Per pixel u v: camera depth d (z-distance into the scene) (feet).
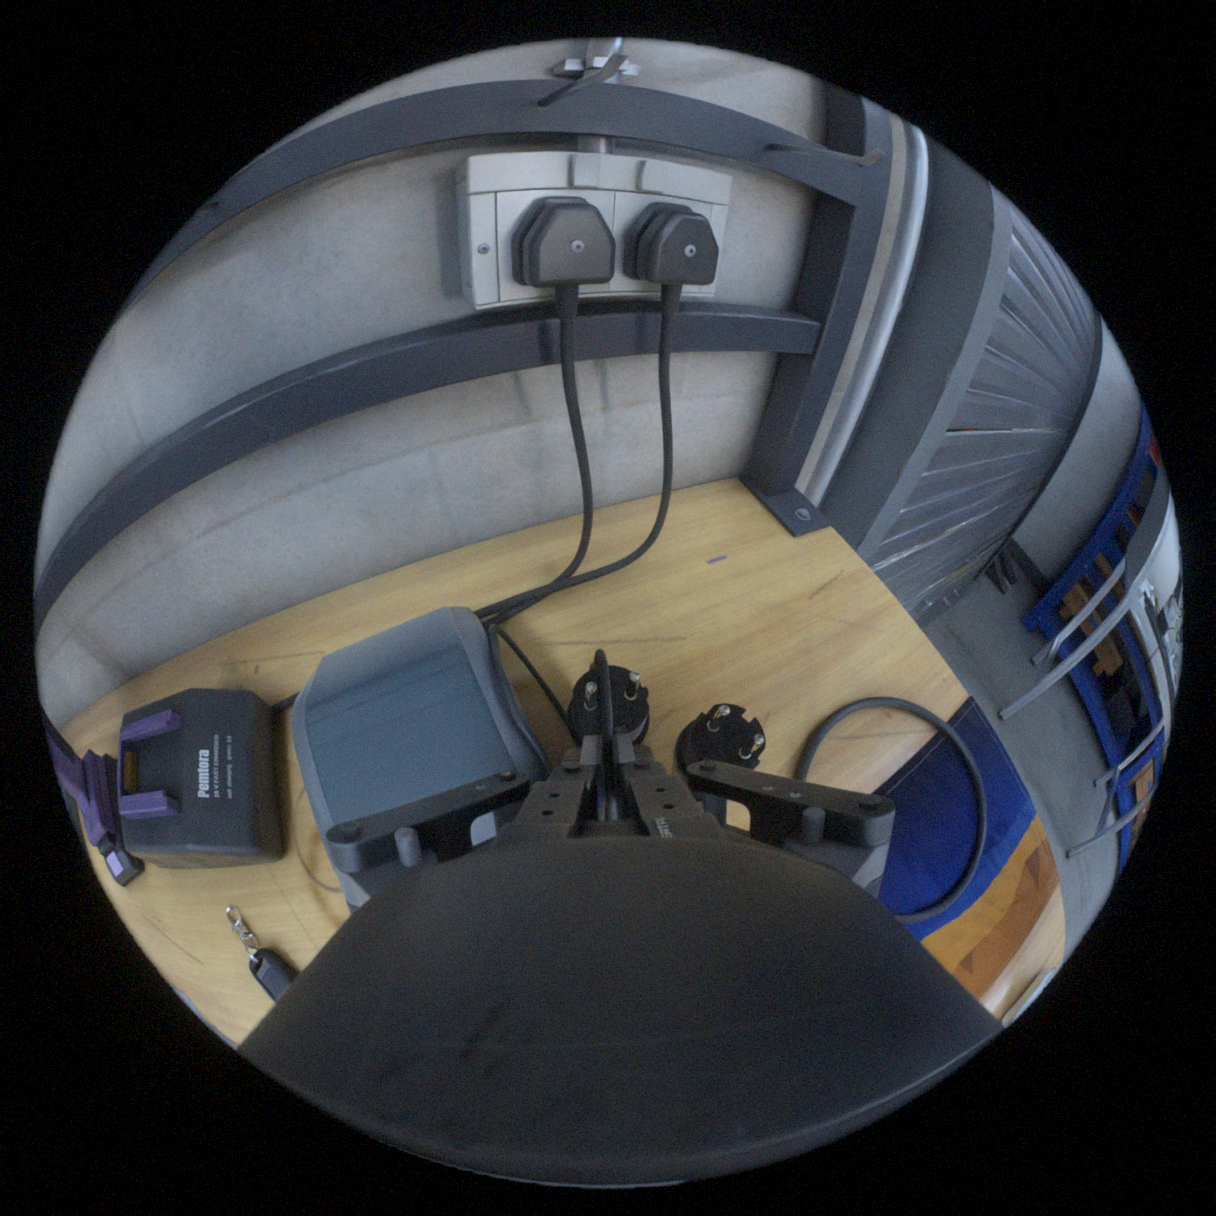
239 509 0.722
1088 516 3.995
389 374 0.596
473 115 0.268
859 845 0.232
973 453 1.818
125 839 0.363
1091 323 1.197
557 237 0.450
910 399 1.177
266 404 0.509
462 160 0.410
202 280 0.312
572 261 0.490
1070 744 3.652
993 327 1.028
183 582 0.738
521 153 0.363
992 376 1.320
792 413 1.091
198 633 0.866
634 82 0.318
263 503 0.751
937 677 0.967
